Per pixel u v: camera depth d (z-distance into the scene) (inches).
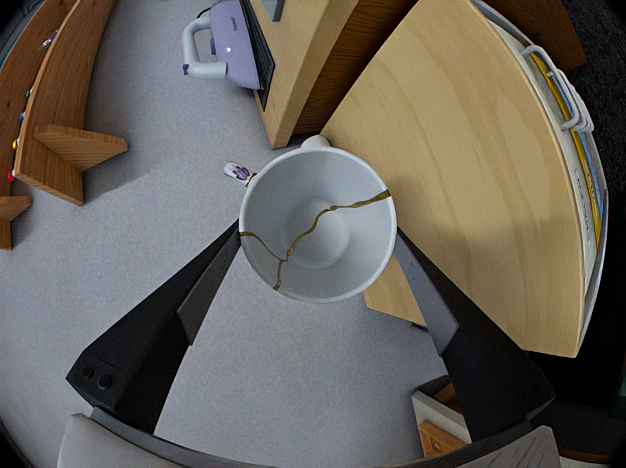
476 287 8.60
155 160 17.31
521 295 6.48
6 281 9.28
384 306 16.75
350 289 5.40
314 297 5.23
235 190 19.18
